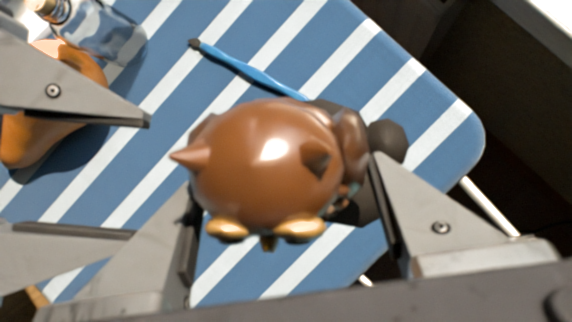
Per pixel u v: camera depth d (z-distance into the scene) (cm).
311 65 32.5
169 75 34.6
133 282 8.7
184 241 9.9
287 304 5.3
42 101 10.4
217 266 33.9
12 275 10.3
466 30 70.2
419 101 31.0
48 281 36.6
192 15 34.2
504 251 7.5
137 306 7.9
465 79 89.7
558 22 32.0
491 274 5.2
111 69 35.5
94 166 35.8
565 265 5.1
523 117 81.8
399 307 5.1
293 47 32.7
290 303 5.3
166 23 34.6
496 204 112.1
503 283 5.1
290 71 32.8
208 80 34.0
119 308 7.9
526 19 34.3
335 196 8.7
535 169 103.1
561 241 109.3
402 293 5.2
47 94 10.4
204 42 34.0
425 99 31.0
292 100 10.0
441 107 30.8
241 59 33.5
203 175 8.3
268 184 7.9
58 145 36.4
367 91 31.7
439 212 8.9
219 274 33.8
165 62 34.6
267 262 33.1
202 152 8.2
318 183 8.1
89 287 8.8
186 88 34.3
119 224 35.4
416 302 5.1
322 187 8.2
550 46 34.8
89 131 35.9
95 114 10.6
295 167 7.9
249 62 33.4
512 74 70.2
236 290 33.6
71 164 36.2
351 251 31.9
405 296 5.2
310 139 8.1
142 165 35.0
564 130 72.3
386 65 31.5
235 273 33.6
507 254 7.5
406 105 31.2
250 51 33.3
